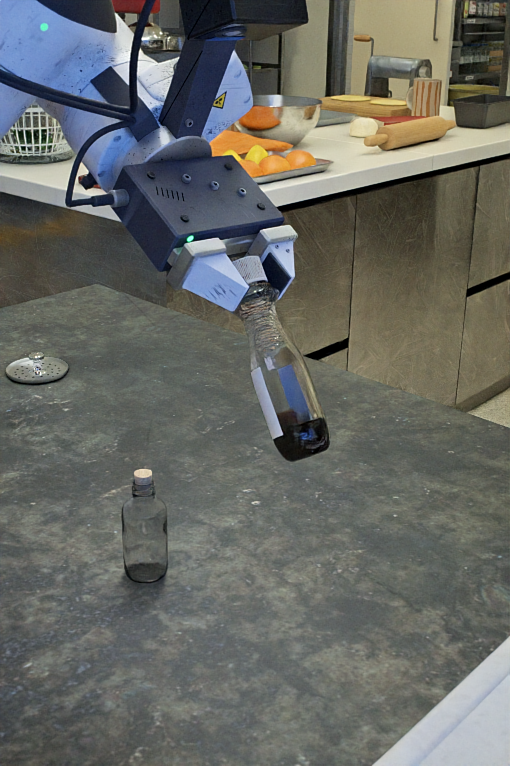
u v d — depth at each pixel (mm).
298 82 5117
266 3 575
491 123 2831
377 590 849
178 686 729
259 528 941
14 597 830
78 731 683
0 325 1468
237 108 703
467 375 2889
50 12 603
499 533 939
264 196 683
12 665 747
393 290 2450
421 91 2865
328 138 2575
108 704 709
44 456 1073
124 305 1566
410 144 2477
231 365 1333
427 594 844
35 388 1248
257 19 571
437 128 2543
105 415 1176
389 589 850
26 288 2160
